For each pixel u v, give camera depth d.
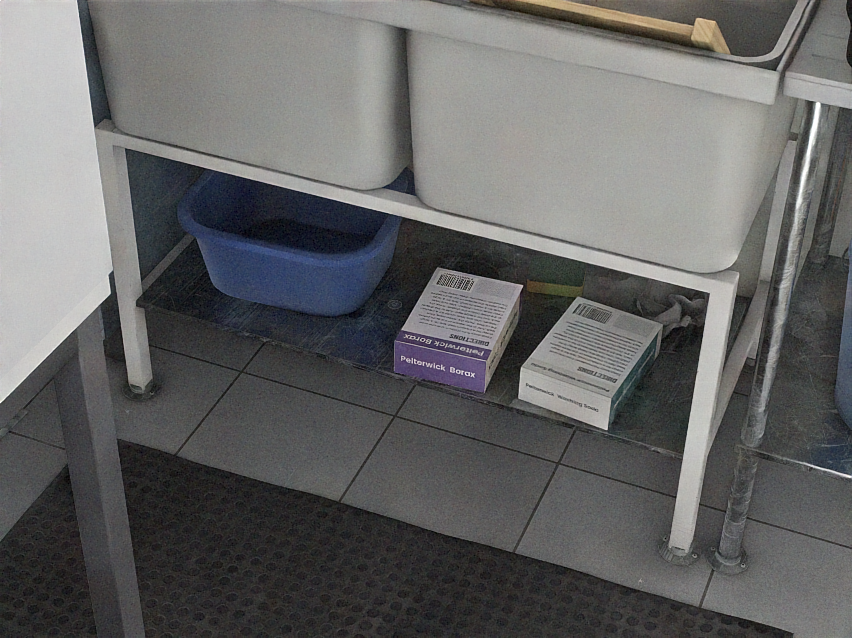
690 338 2.546
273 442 2.636
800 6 2.014
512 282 2.660
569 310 2.497
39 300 1.367
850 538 2.480
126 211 2.497
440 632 2.308
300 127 2.237
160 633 2.298
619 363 2.391
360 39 2.101
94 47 2.427
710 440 2.370
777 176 2.572
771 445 2.274
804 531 2.491
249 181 2.744
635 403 2.416
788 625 2.335
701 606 2.362
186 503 2.512
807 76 1.863
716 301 2.133
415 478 2.573
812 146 1.953
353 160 2.237
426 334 2.438
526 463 2.606
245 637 2.294
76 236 1.396
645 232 2.111
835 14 2.003
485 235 2.223
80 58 1.327
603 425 2.359
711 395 2.231
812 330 2.490
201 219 2.615
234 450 2.619
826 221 2.583
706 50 1.915
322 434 2.654
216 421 2.676
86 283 1.434
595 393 2.333
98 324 1.506
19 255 1.320
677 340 2.541
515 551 2.446
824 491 2.564
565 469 2.596
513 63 2.026
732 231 2.079
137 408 2.699
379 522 2.485
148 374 2.716
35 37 1.258
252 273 2.551
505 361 2.492
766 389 2.203
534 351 2.409
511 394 2.428
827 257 2.637
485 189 2.174
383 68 2.137
